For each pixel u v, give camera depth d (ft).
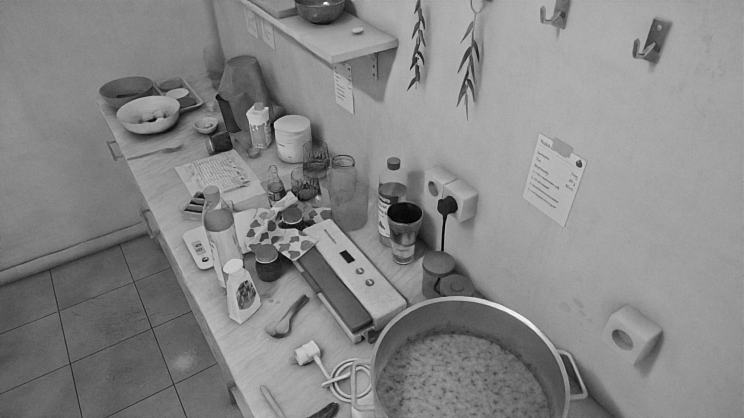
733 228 2.257
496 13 2.982
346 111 5.076
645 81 2.363
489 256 3.885
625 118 2.515
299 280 4.290
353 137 5.146
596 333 3.204
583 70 2.622
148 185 5.360
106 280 8.177
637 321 2.804
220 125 6.327
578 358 3.431
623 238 2.777
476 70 3.292
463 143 3.671
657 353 2.854
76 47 6.951
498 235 3.700
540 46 2.798
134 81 6.903
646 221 2.618
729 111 2.104
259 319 3.974
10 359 7.039
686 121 2.268
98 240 8.591
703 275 2.456
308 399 3.443
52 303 7.814
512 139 3.234
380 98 4.432
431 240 4.543
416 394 3.183
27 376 6.830
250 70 6.086
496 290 3.963
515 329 3.255
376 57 4.233
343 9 4.138
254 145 5.879
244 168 5.586
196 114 6.552
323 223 4.545
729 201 2.231
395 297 3.868
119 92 6.859
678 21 2.150
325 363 3.660
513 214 3.479
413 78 3.711
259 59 6.693
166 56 7.654
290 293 4.179
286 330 3.814
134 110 6.353
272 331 3.840
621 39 2.390
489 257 3.889
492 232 3.748
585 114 2.705
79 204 8.127
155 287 8.051
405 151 4.388
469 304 3.325
